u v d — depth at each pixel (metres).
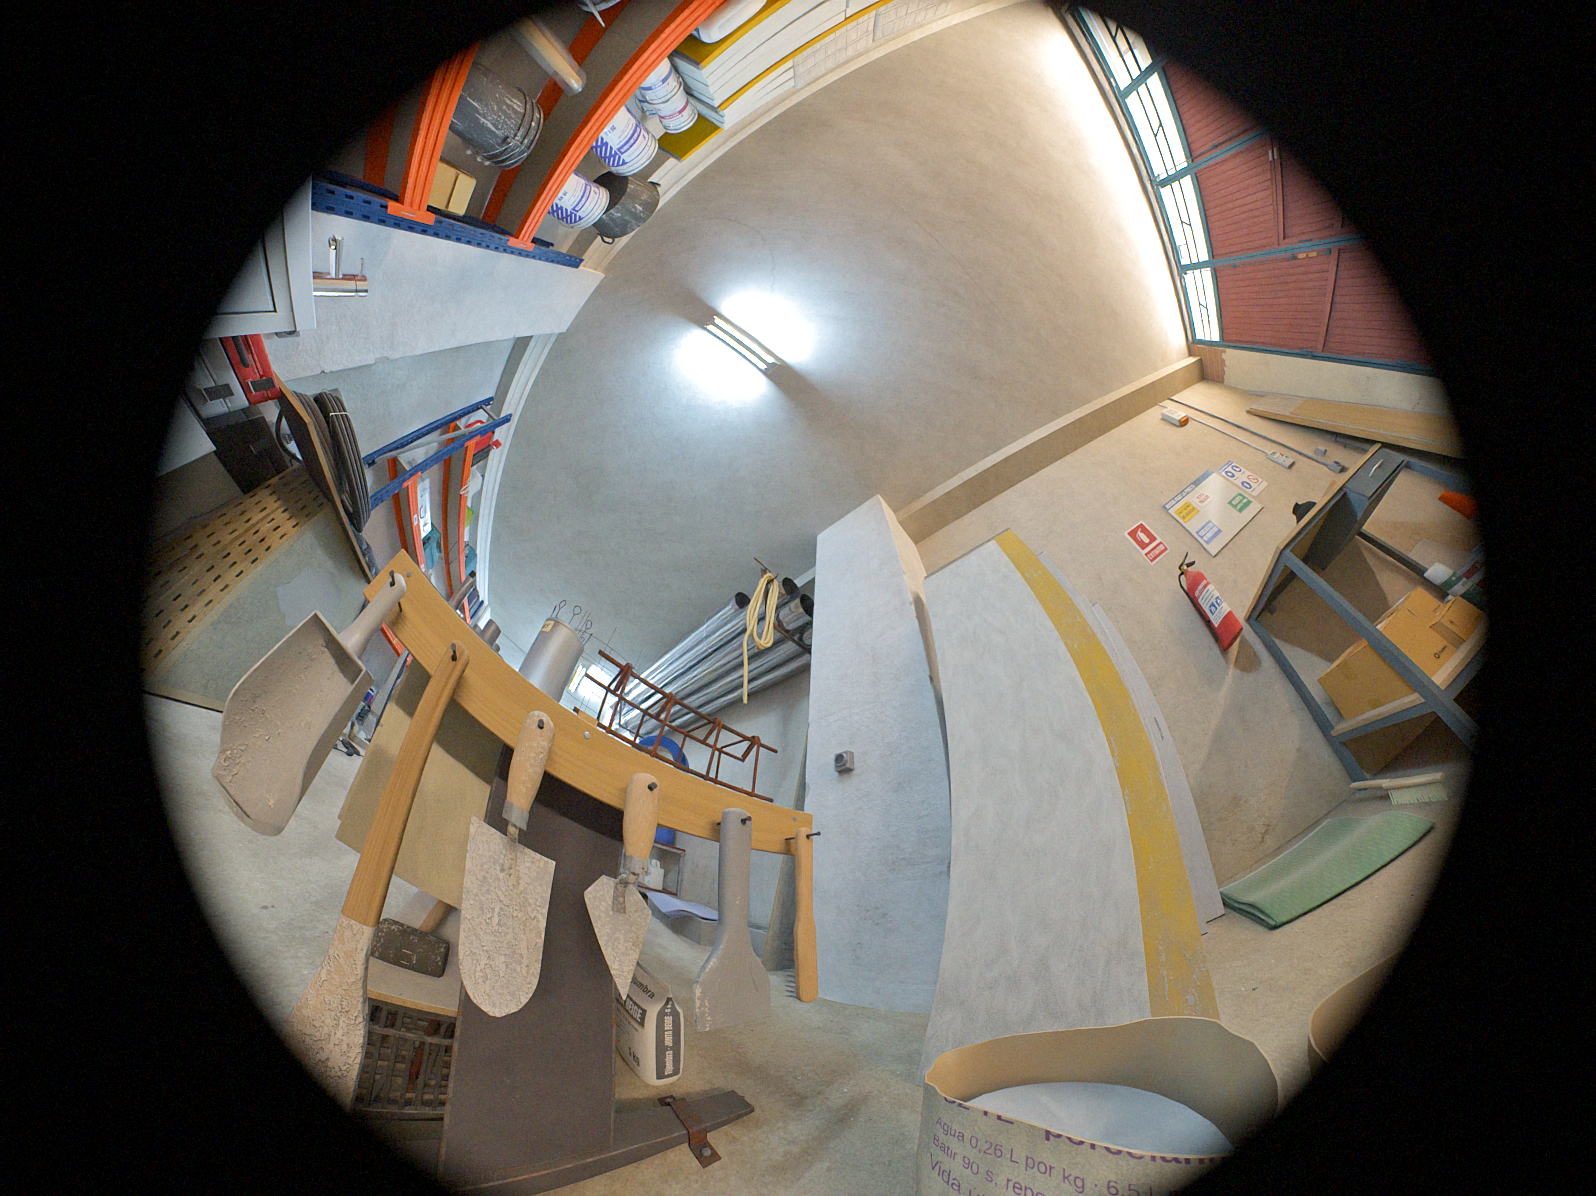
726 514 2.417
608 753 0.262
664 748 0.539
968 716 0.780
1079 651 0.636
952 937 0.332
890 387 1.656
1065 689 0.593
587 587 2.950
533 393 1.285
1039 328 0.971
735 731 0.519
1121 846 0.227
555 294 0.503
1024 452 1.712
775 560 2.727
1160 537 0.830
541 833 0.192
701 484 2.222
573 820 0.239
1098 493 1.290
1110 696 0.482
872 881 0.770
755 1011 0.117
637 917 0.165
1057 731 0.542
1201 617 0.494
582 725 0.252
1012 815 0.486
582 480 2.067
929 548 2.260
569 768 0.217
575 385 1.395
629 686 3.662
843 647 1.569
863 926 0.656
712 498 2.313
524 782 0.138
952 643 1.029
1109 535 1.150
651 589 2.972
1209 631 0.469
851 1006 0.386
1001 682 0.772
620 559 2.705
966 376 1.490
